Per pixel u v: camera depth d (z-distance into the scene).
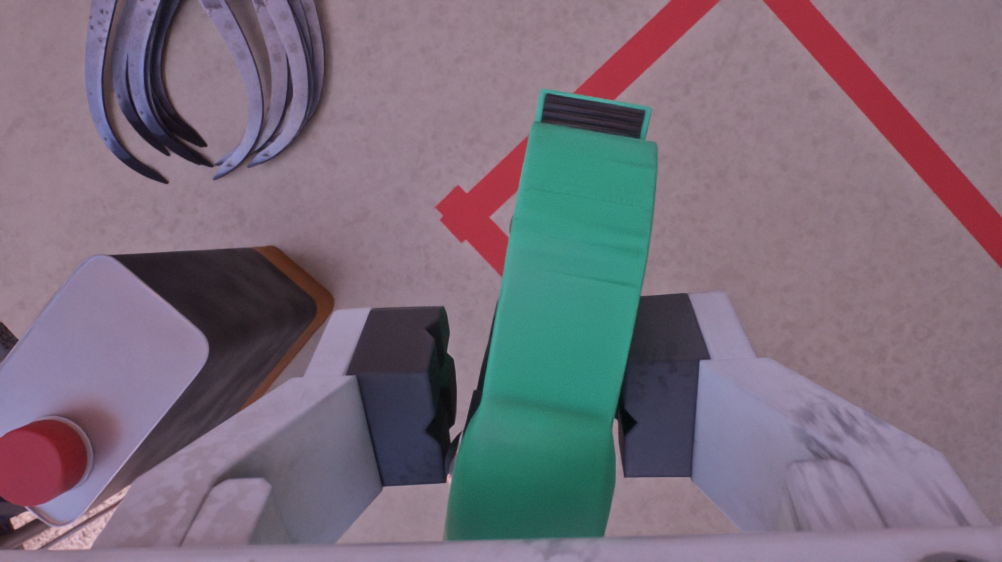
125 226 0.478
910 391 0.469
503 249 0.470
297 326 0.408
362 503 0.085
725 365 0.075
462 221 0.470
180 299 0.298
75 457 0.281
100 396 0.291
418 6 0.460
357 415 0.081
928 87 0.454
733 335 0.080
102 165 0.475
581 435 0.070
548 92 0.084
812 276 0.465
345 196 0.471
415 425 0.083
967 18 0.450
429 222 0.471
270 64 0.448
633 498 0.481
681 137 0.461
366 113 0.466
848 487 0.058
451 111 0.465
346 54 0.464
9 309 0.485
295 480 0.074
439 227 0.471
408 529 0.488
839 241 0.463
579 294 0.069
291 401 0.075
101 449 0.292
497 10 0.459
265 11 0.442
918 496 0.056
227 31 0.439
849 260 0.464
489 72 0.462
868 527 0.054
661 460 0.085
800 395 0.069
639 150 0.073
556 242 0.069
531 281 0.069
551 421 0.071
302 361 0.481
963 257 0.461
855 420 0.065
